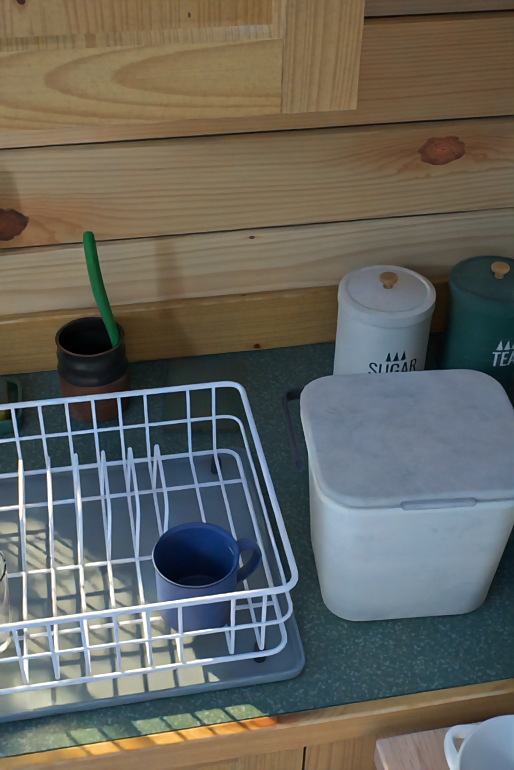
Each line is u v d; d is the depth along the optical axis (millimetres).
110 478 1249
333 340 1479
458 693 1020
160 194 1307
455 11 1233
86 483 1241
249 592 952
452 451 1002
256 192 1331
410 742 988
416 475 975
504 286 1319
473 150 1354
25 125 884
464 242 1441
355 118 1294
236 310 1415
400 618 1093
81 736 976
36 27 843
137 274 1373
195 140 1274
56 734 977
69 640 1059
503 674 1039
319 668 1041
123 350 1303
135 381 1405
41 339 1384
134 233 1335
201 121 1257
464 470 981
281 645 1028
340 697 1015
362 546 1002
